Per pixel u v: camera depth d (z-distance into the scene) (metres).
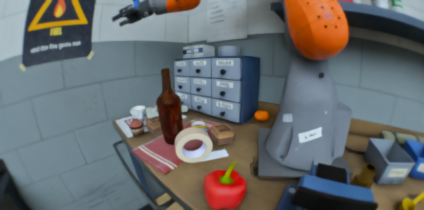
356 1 0.287
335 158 0.322
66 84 0.426
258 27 0.679
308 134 0.303
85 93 0.522
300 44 0.287
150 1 0.418
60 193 0.345
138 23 0.689
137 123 0.488
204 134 0.357
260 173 0.312
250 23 0.700
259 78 0.745
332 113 0.291
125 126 0.562
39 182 0.238
